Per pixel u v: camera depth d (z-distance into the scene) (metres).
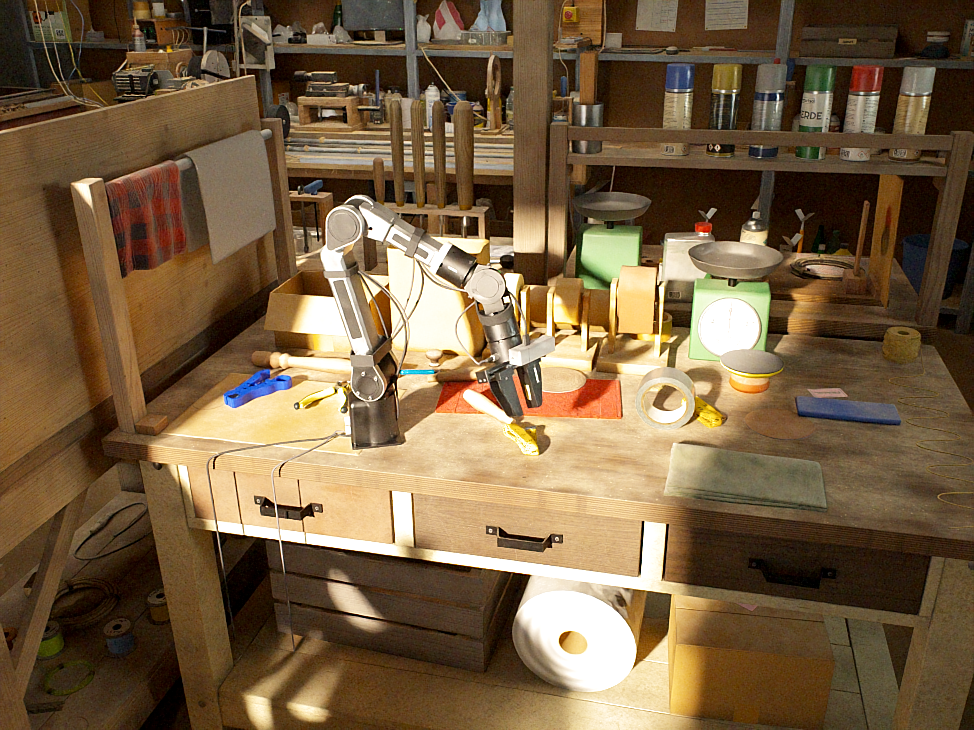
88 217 1.493
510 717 1.819
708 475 1.477
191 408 1.751
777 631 1.775
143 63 4.603
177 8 5.776
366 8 4.907
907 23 4.177
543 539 1.544
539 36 1.992
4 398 1.451
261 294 2.292
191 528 1.746
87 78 6.013
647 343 1.962
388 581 1.895
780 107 1.947
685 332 2.083
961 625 1.416
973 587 1.385
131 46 5.519
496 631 1.995
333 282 1.502
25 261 1.472
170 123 1.839
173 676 2.053
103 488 3.037
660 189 4.944
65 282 1.570
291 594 1.994
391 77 5.348
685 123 2.002
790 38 4.022
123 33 6.025
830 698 1.854
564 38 4.212
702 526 1.411
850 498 1.422
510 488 1.469
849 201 4.572
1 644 1.504
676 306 2.158
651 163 2.019
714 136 1.964
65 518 1.689
